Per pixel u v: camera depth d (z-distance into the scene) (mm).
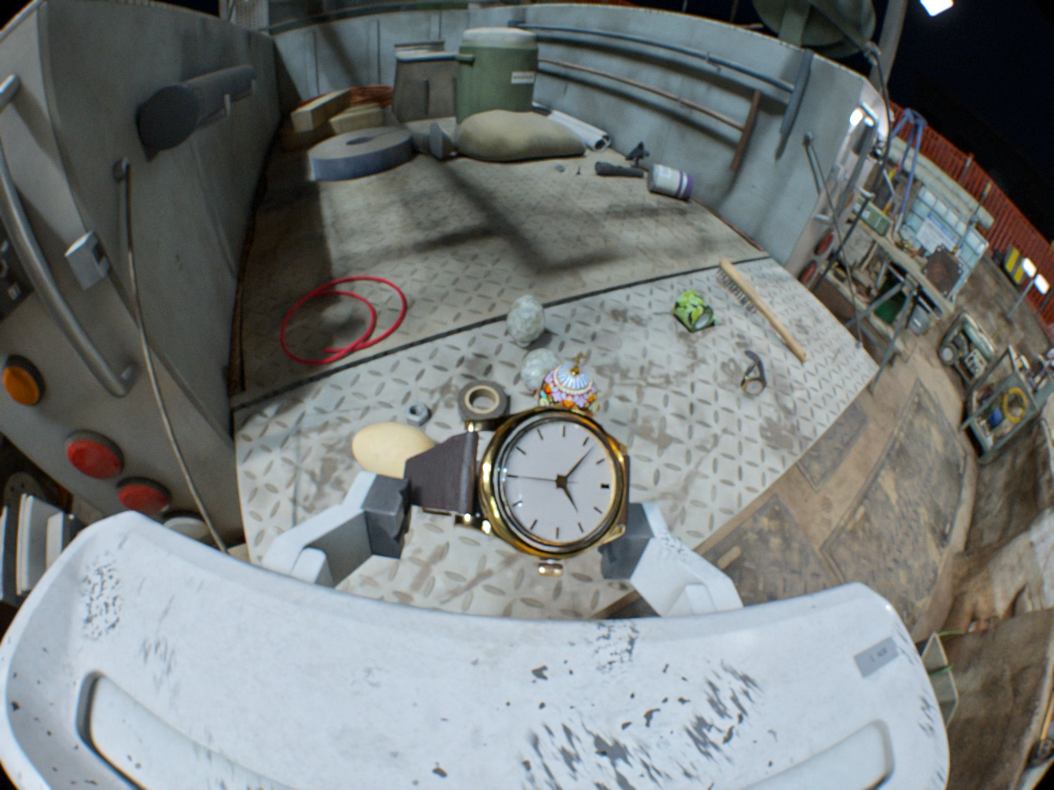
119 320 227
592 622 60
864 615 54
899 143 2967
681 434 501
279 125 1491
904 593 1048
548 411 87
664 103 954
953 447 1656
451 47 1790
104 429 278
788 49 507
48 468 223
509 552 390
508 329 531
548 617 350
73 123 78
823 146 592
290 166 1024
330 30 1332
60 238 126
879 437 1640
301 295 603
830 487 1421
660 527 96
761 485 461
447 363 537
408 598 347
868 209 1443
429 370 527
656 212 919
